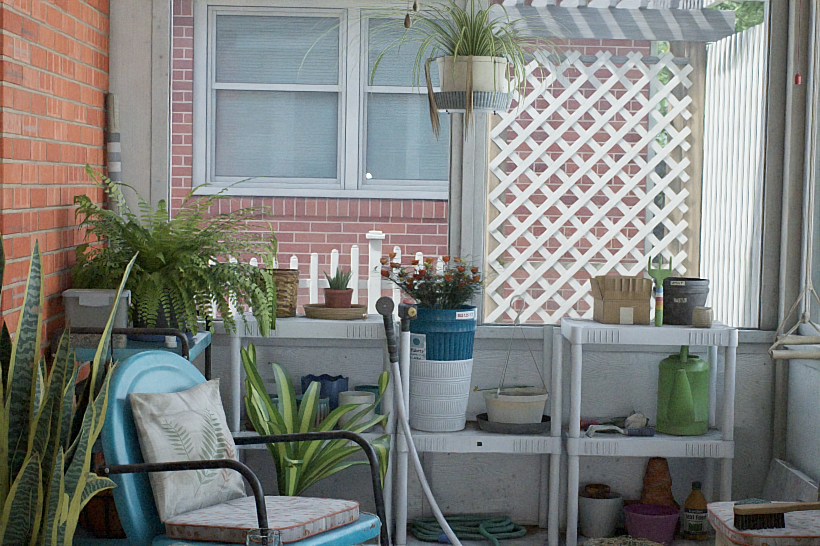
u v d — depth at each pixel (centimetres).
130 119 561.5
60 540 298.0
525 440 529.3
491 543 536.5
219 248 492.6
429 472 572.4
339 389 546.4
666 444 527.8
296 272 540.3
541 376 571.7
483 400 571.7
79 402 316.1
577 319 554.8
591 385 572.4
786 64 566.1
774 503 386.3
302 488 478.4
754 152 661.8
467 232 566.0
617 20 753.8
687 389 529.0
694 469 575.6
